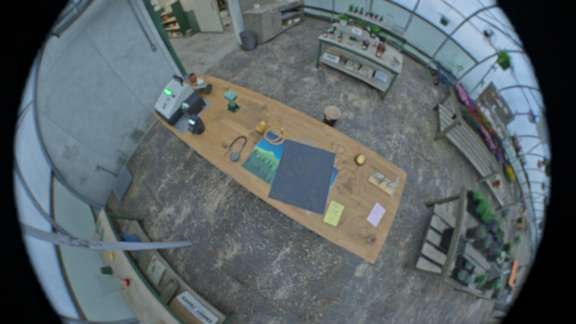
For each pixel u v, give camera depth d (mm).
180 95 1148
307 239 1702
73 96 679
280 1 2792
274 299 1445
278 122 1200
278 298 1449
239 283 1521
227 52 3160
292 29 3542
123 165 2108
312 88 2526
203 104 1267
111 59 1026
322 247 1658
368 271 1500
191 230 1760
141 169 2109
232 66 2892
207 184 1980
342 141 1124
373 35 1859
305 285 1500
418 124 2238
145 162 2153
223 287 1498
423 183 1846
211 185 1973
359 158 1016
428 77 2862
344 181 1015
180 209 1861
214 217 1822
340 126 2227
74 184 1067
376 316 1228
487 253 543
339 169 1047
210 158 1113
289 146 1118
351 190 991
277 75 2684
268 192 1010
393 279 1409
